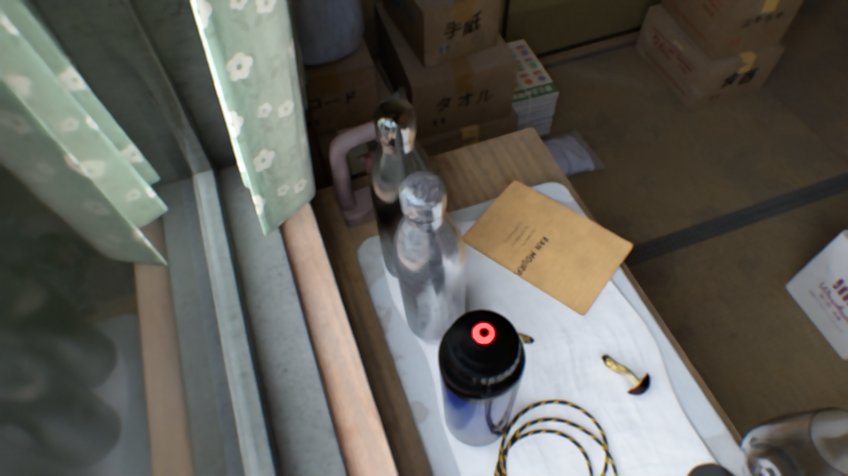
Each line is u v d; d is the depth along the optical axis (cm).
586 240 84.2
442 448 68.8
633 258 172.3
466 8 139.0
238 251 68.1
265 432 52.7
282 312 63.3
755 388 148.9
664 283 167.2
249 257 67.6
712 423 69.4
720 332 158.0
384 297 80.6
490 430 61.9
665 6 206.9
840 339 150.7
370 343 80.2
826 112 203.9
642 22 229.7
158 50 59.7
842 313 147.8
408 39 152.2
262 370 59.6
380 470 55.4
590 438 68.8
